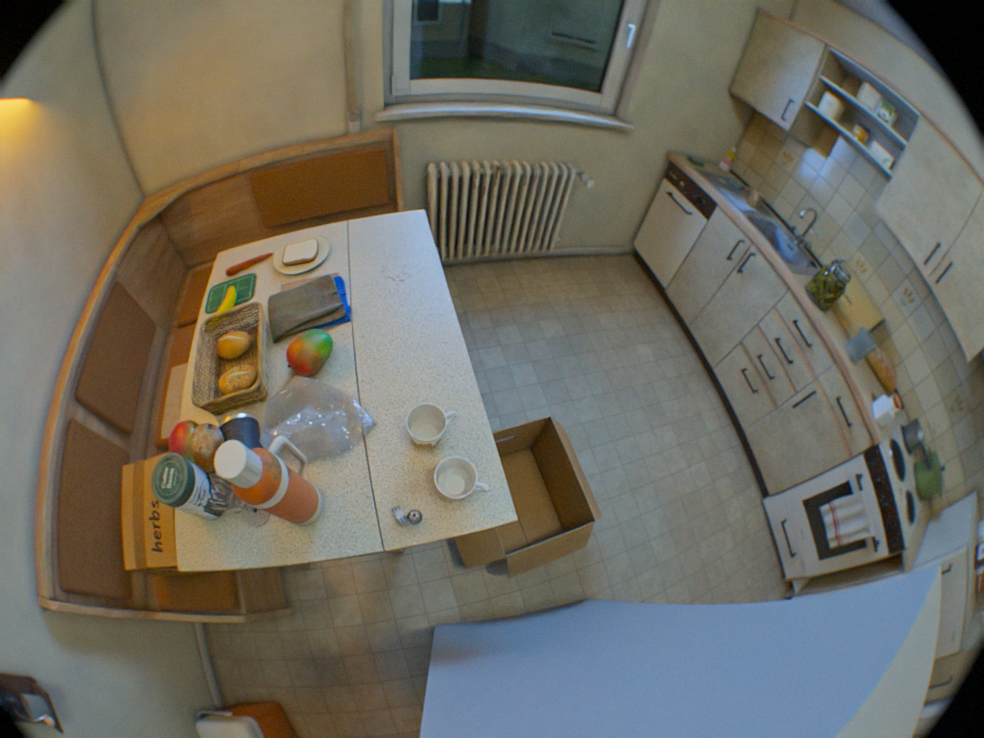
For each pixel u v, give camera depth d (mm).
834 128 769
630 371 1808
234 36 602
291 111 1010
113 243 812
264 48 712
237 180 1127
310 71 884
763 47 739
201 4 388
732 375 1610
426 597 1215
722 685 233
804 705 113
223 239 1346
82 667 279
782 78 771
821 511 1025
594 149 1531
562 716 293
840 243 1072
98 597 464
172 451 583
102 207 692
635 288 2144
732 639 348
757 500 1492
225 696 847
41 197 335
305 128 1104
